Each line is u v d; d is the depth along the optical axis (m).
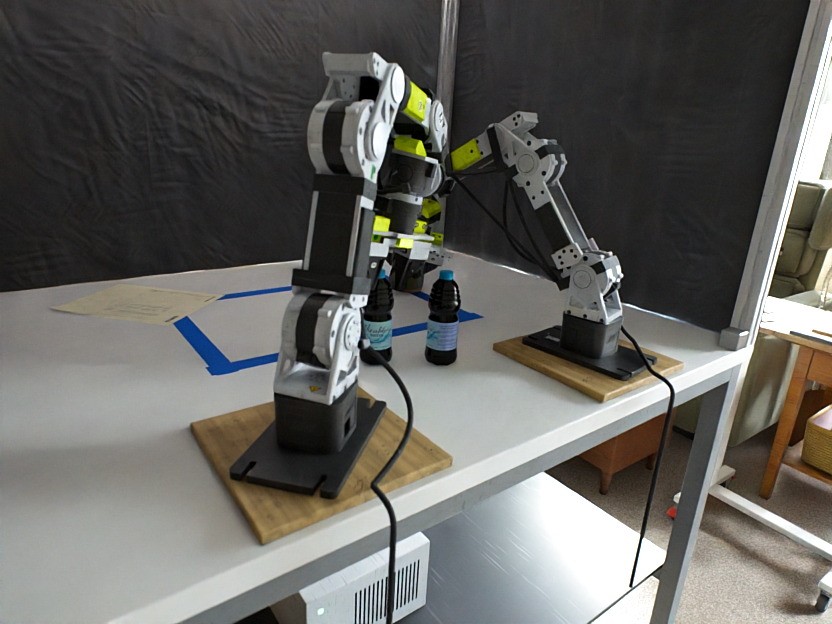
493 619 1.143
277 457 0.625
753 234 1.062
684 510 1.252
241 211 1.490
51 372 0.854
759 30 1.045
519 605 1.180
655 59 1.212
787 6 1.001
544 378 0.920
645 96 1.244
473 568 1.274
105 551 0.510
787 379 2.192
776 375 2.106
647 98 1.240
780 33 1.016
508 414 0.796
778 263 2.393
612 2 1.272
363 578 1.028
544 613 1.164
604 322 0.928
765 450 2.267
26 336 0.984
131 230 1.339
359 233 0.630
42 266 1.247
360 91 0.707
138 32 1.234
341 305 0.618
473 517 1.443
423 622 1.128
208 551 0.516
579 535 1.397
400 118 0.774
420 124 0.794
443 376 0.909
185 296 1.246
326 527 0.555
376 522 0.594
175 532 0.538
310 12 1.449
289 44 1.439
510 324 1.173
